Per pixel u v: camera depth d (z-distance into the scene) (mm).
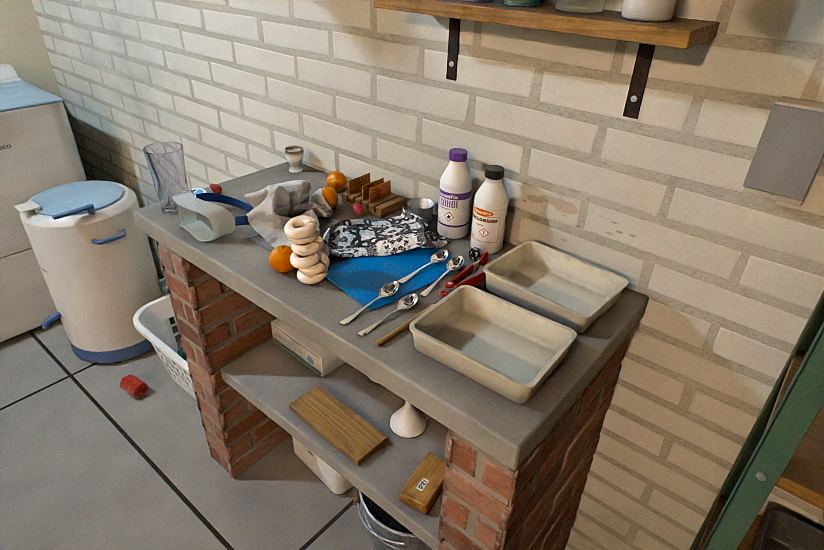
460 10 853
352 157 1344
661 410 1052
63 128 1962
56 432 1742
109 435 1738
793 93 724
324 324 878
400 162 1243
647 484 1147
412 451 1198
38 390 1897
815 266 787
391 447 1206
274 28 1342
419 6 899
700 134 816
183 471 1631
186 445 1713
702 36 705
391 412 1294
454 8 858
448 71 1059
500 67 986
